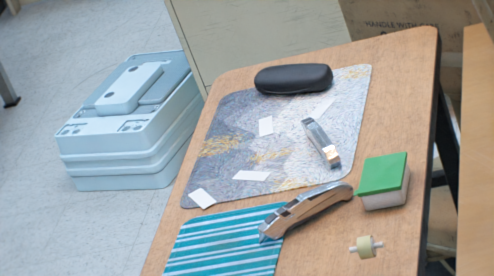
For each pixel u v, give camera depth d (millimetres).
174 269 1976
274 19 3509
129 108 3909
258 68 2507
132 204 3850
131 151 3836
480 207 1888
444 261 2897
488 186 1928
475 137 2061
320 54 2468
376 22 2596
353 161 2083
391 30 2583
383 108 2201
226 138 2293
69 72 4912
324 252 1886
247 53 3577
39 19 5547
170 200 2173
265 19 3514
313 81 2304
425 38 2378
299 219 1956
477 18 2421
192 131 3983
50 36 5320
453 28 2474
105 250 3669
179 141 3920
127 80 4036
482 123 2090
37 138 4488
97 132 3871
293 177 2097
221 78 2524
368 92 2270
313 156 2134
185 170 2247
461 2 2424
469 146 2043
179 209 2136
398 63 2327
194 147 2310
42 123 4584
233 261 1940
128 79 4041
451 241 2766
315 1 3462
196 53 3602
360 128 2168
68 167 3989
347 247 1877
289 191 2068
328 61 2430
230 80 2502
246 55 3580
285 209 1946
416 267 1779
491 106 2127
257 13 3508
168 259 2007
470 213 1884
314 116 2251
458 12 2443
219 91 2476
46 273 3668
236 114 2361
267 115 2317
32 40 5351
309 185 2059
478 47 2322
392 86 2259
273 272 1880
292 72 2339
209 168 2218
